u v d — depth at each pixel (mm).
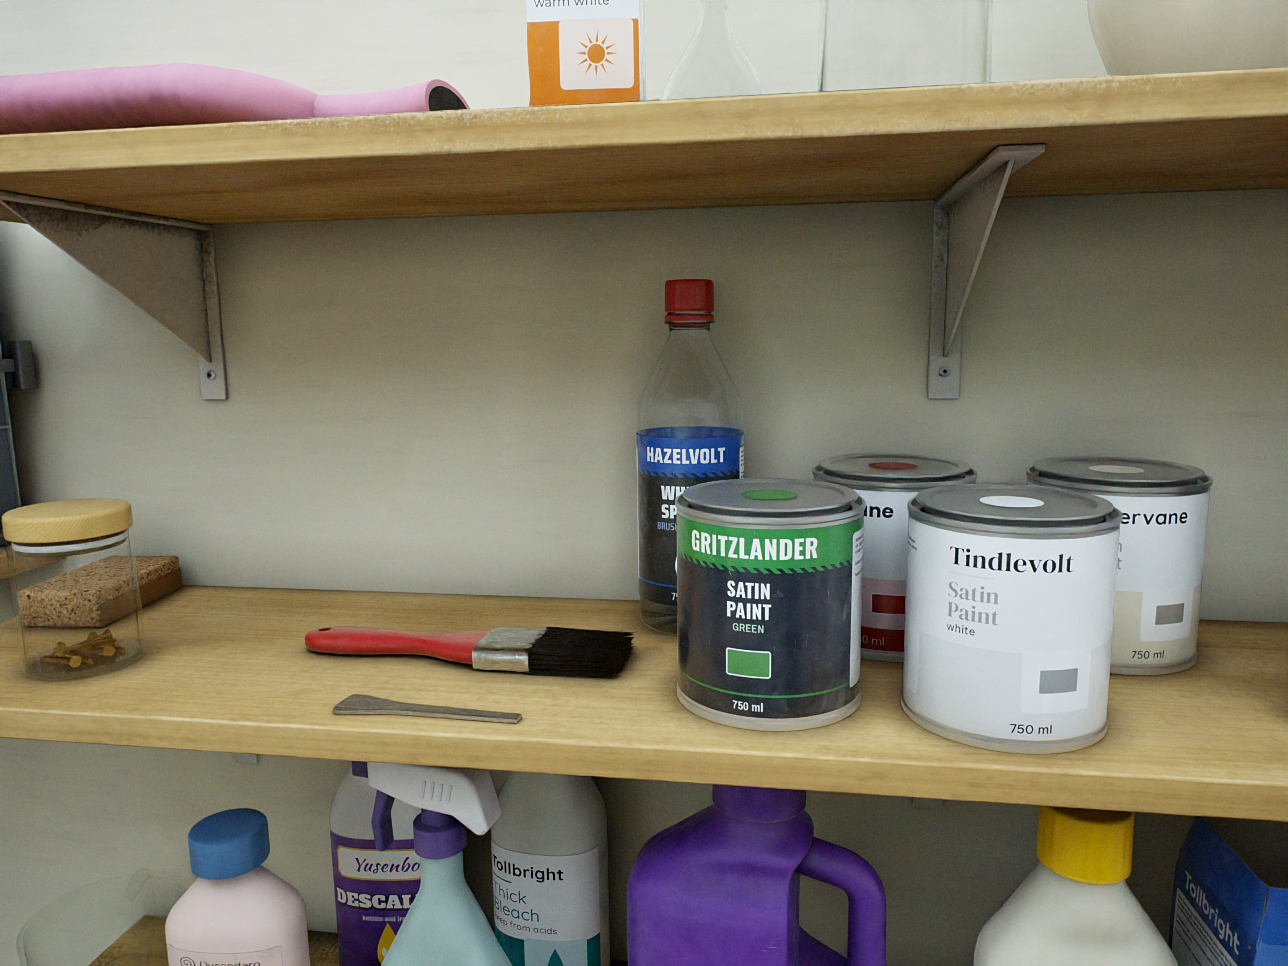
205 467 795
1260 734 496
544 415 740
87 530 589
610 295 716
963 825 740
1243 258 642
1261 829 583
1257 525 669
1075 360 670
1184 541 570
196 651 646
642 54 500
